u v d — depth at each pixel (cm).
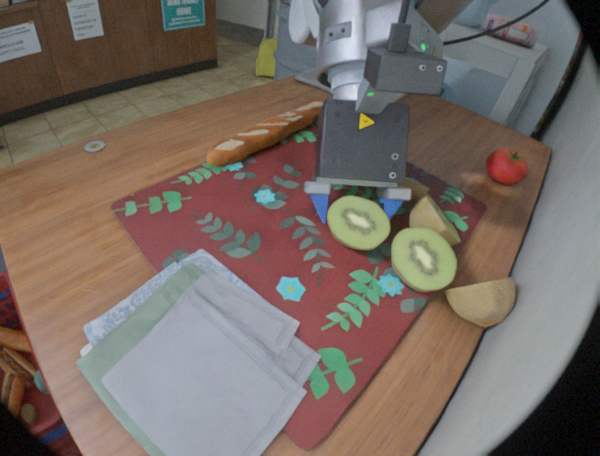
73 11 193.3
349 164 28.3
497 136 53.6
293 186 37.1
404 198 28.9
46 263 26.4
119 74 242.1
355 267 28.5
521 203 38.6
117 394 17.7
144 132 44.9
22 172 35.9
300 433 18.0
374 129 28.1
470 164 45.1
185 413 17.6
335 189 37.2
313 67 153.1
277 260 28.5
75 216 31.2
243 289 25.3
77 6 193.3
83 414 17.7
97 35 213.8
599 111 29.0
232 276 26.4
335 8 27.4
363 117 28.1
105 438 16.8
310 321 24.1
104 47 222.2
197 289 24.0
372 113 28.1
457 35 61.1
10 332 72.9
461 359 22.5
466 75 99.1
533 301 19.6
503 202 38.5
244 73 297.9
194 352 20.3
